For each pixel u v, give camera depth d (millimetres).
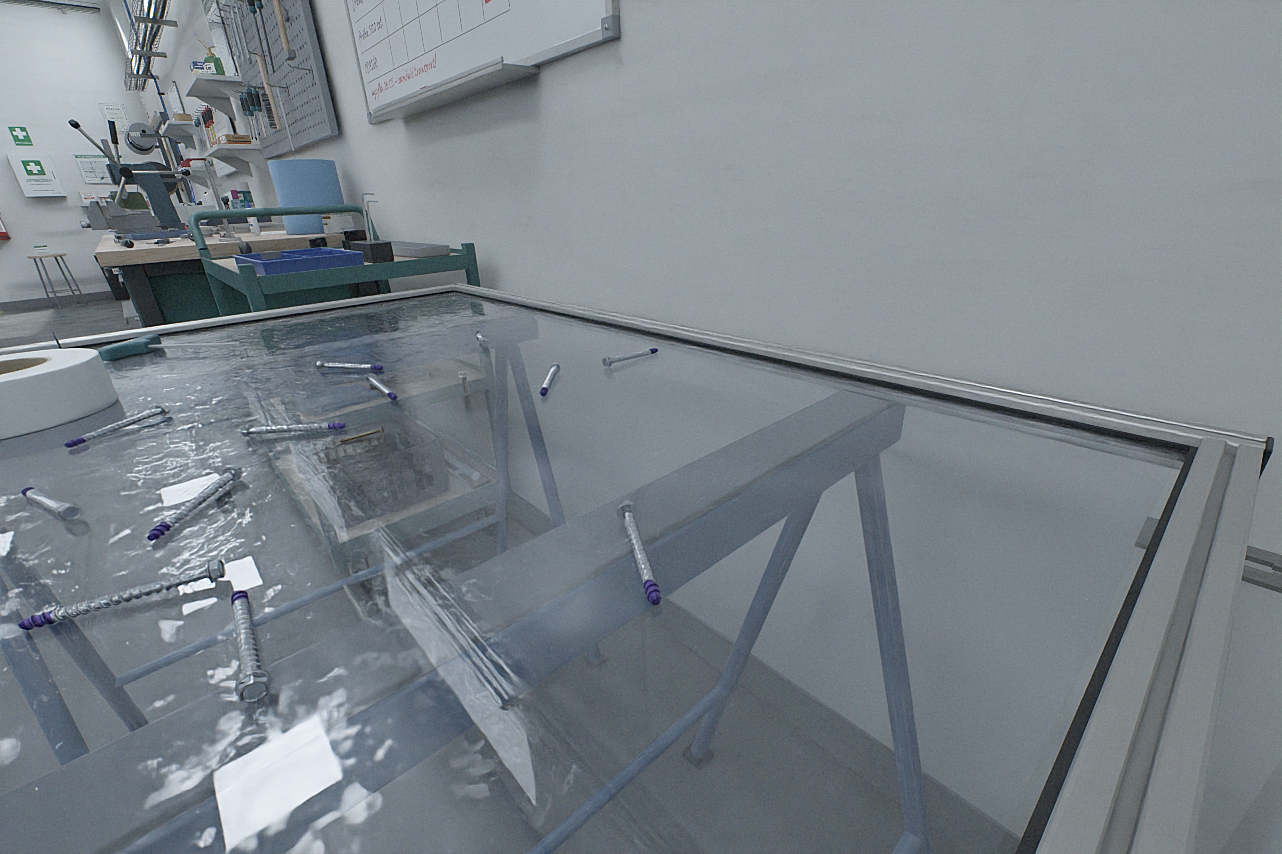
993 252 595
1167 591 248
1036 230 562
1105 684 206
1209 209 469
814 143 705
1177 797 167
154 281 1655
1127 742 184
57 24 6147
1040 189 549
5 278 6407
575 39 944
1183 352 507
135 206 3032
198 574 297
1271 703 534
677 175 886
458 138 1364
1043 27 513
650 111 889
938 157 607
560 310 952
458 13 1185
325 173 1923
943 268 636
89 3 6259
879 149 650
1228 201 460
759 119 752
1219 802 590
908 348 693
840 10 637
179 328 944
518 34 1058
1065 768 186
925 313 666
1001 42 538
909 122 618
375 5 1457
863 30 625
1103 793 169
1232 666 548
